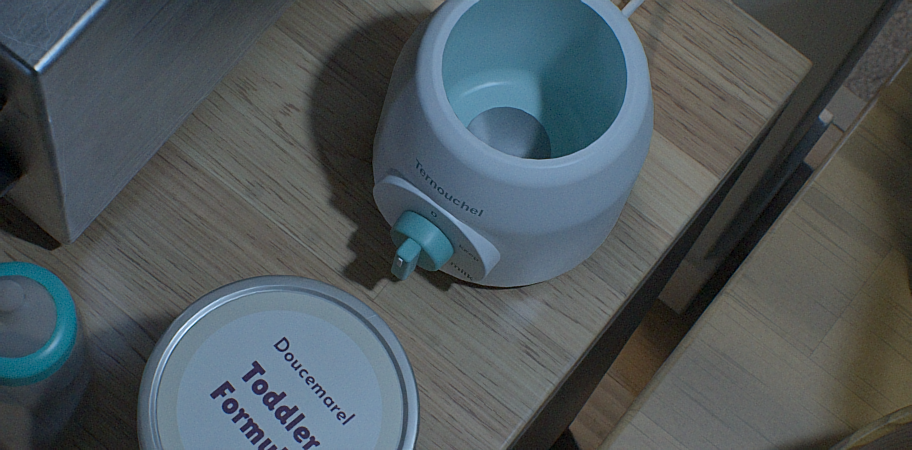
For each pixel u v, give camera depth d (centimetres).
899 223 103.0
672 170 112.5
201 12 98.7
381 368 94.6
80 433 105.1
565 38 104.3
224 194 109.7
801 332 100.7
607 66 102.5
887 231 102.8
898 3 165.2
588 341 109.1
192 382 93.6
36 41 86.2
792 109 158.5
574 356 108.8
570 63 106.0
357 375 94.4
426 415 107.0
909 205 103.3
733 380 99.7
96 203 104.9
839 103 209.1
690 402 99.1
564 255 105.5
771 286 101.3
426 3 114.2
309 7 113.4
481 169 97.5
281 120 111.3
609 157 98.2
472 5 106.6
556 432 169.9
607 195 100.7
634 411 98.8
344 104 111.9
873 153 104.0
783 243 102.1
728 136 113.4
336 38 113.0
